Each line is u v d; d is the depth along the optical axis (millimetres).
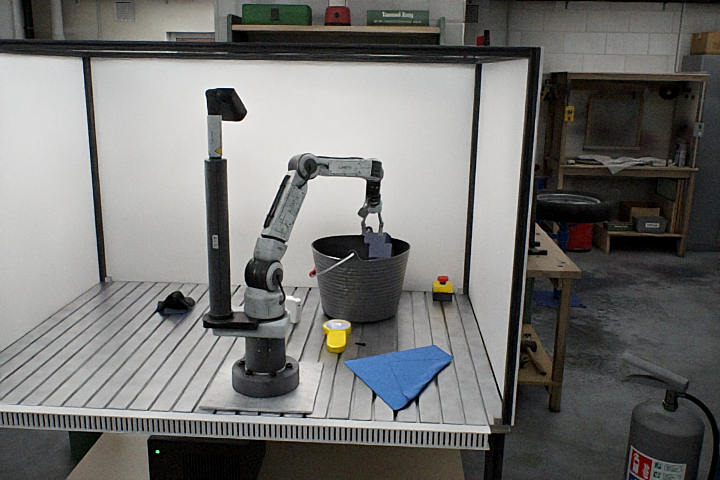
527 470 2760
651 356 3911
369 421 1545
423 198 2383
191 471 2161
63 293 2231
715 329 4349
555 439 3000
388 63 2279
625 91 6260
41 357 1846
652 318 4529
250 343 1634
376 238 2284
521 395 3407
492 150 1951
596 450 2916
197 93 2340
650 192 6633
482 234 2112
